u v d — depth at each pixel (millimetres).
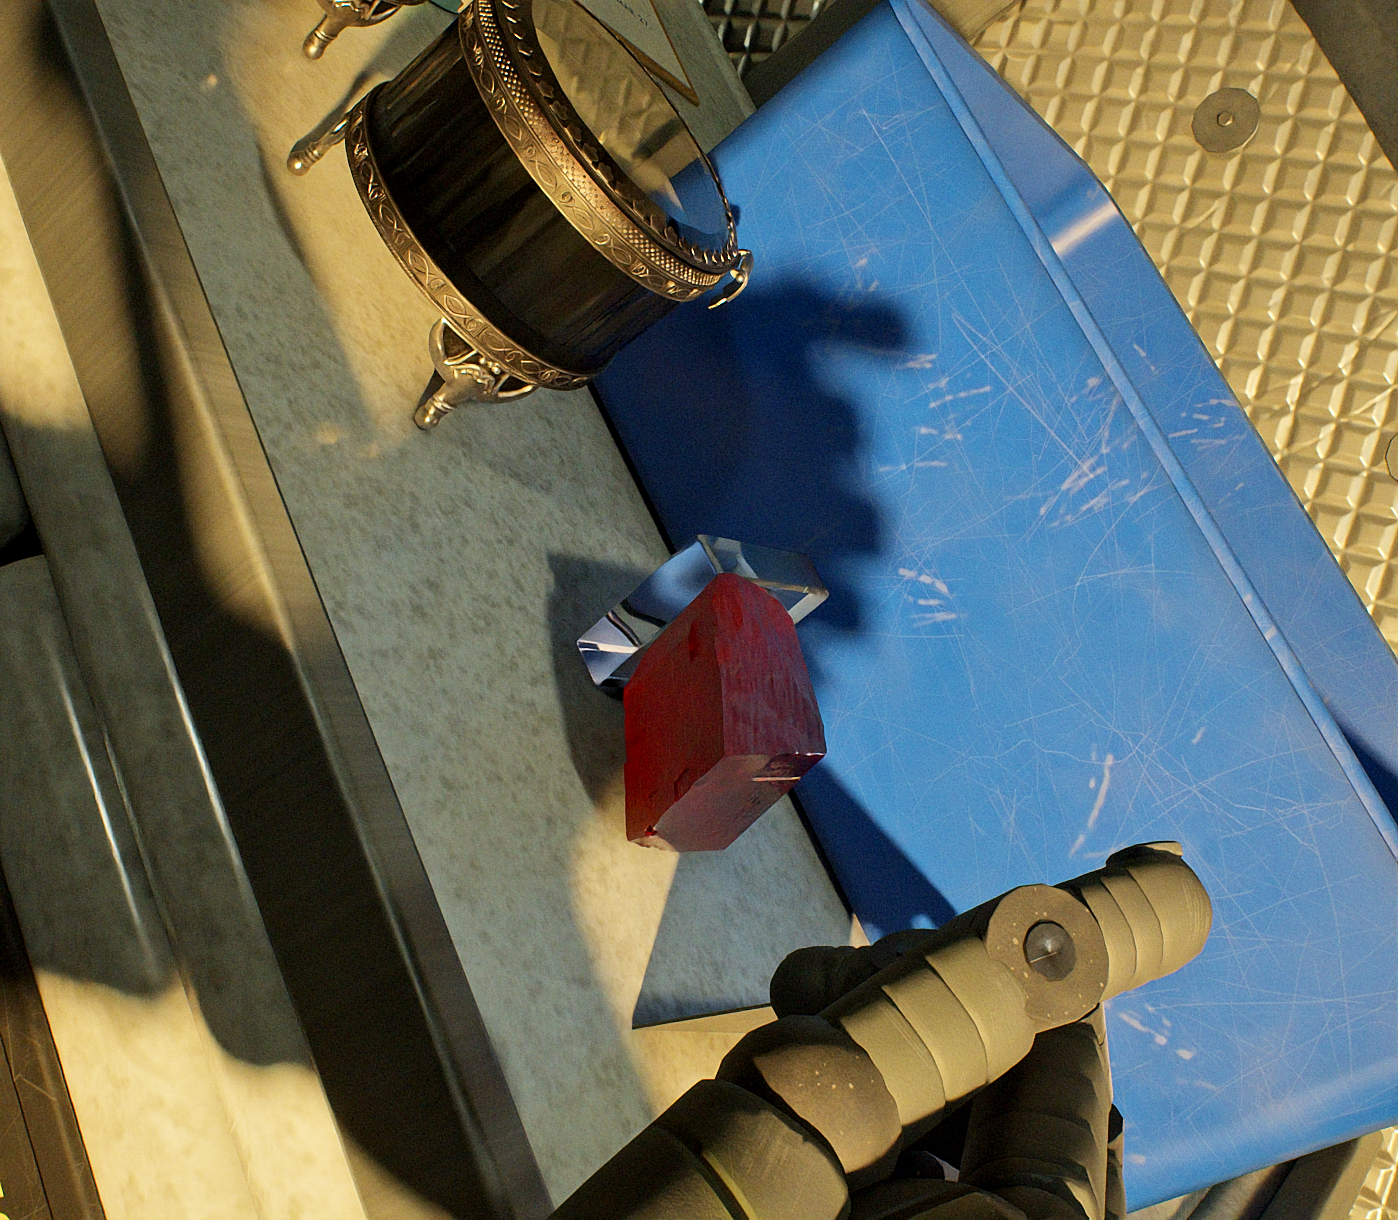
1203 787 397
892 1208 161
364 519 360
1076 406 413
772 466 462
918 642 438
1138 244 658
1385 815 370
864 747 447
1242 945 393
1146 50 830
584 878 356
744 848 424
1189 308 809
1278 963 388
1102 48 841
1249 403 793
